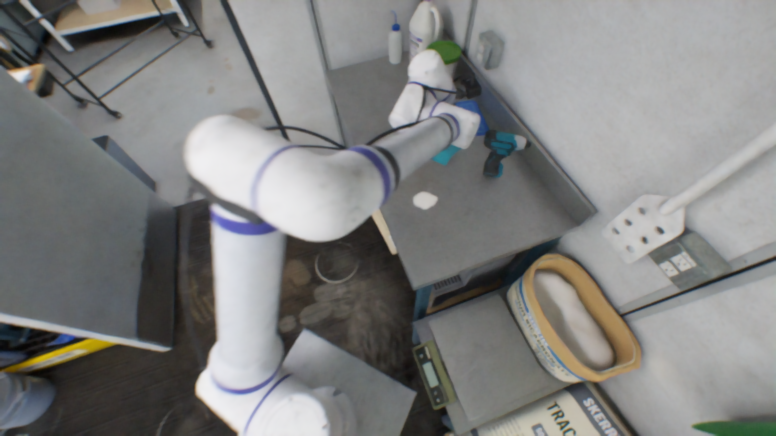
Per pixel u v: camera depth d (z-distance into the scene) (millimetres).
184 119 2692
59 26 3185
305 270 1907
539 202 1083
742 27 535
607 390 1197
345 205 397
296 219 387
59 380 1643
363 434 877
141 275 1635
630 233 806
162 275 1802
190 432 1496
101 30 3566
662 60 667
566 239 1149
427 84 866
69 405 1580
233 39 3336
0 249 1027
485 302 1243
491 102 1286
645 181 788
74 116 2780
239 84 2917
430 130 670
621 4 710
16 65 2742
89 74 3114
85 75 3108
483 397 1074
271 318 619
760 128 554
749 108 559
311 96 1817
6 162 1132
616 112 804
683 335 822
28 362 1559
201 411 1540
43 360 1588
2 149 1132
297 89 1751
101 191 1541
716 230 670
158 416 1537
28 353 1609
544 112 1051
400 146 560
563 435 1061
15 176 1148
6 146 1150
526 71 1072
